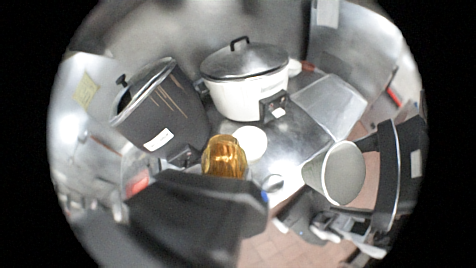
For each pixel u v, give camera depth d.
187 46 0.423
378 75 0.248
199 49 0.467
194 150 0.382
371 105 0.403
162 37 0.320
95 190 0.505
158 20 0.242
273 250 0.705
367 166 0.817
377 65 0.219
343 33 0.315
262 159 0.406
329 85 0.541
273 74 0.294
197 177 0.086
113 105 0.172
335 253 0.425
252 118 0.447
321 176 0.094
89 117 0.265
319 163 0.113
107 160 0.525
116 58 0.236
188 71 0.532
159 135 0.255
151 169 0.475
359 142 0.085
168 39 0.345
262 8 0.379
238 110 0.414
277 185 0.343
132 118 0.186
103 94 0.287
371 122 0.905
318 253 0.525
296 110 0.489
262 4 0.355
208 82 0.353
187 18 0.307
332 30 0.374
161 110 0.232
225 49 0.367
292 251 0.646
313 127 0.425
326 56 0.581
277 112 0.394
